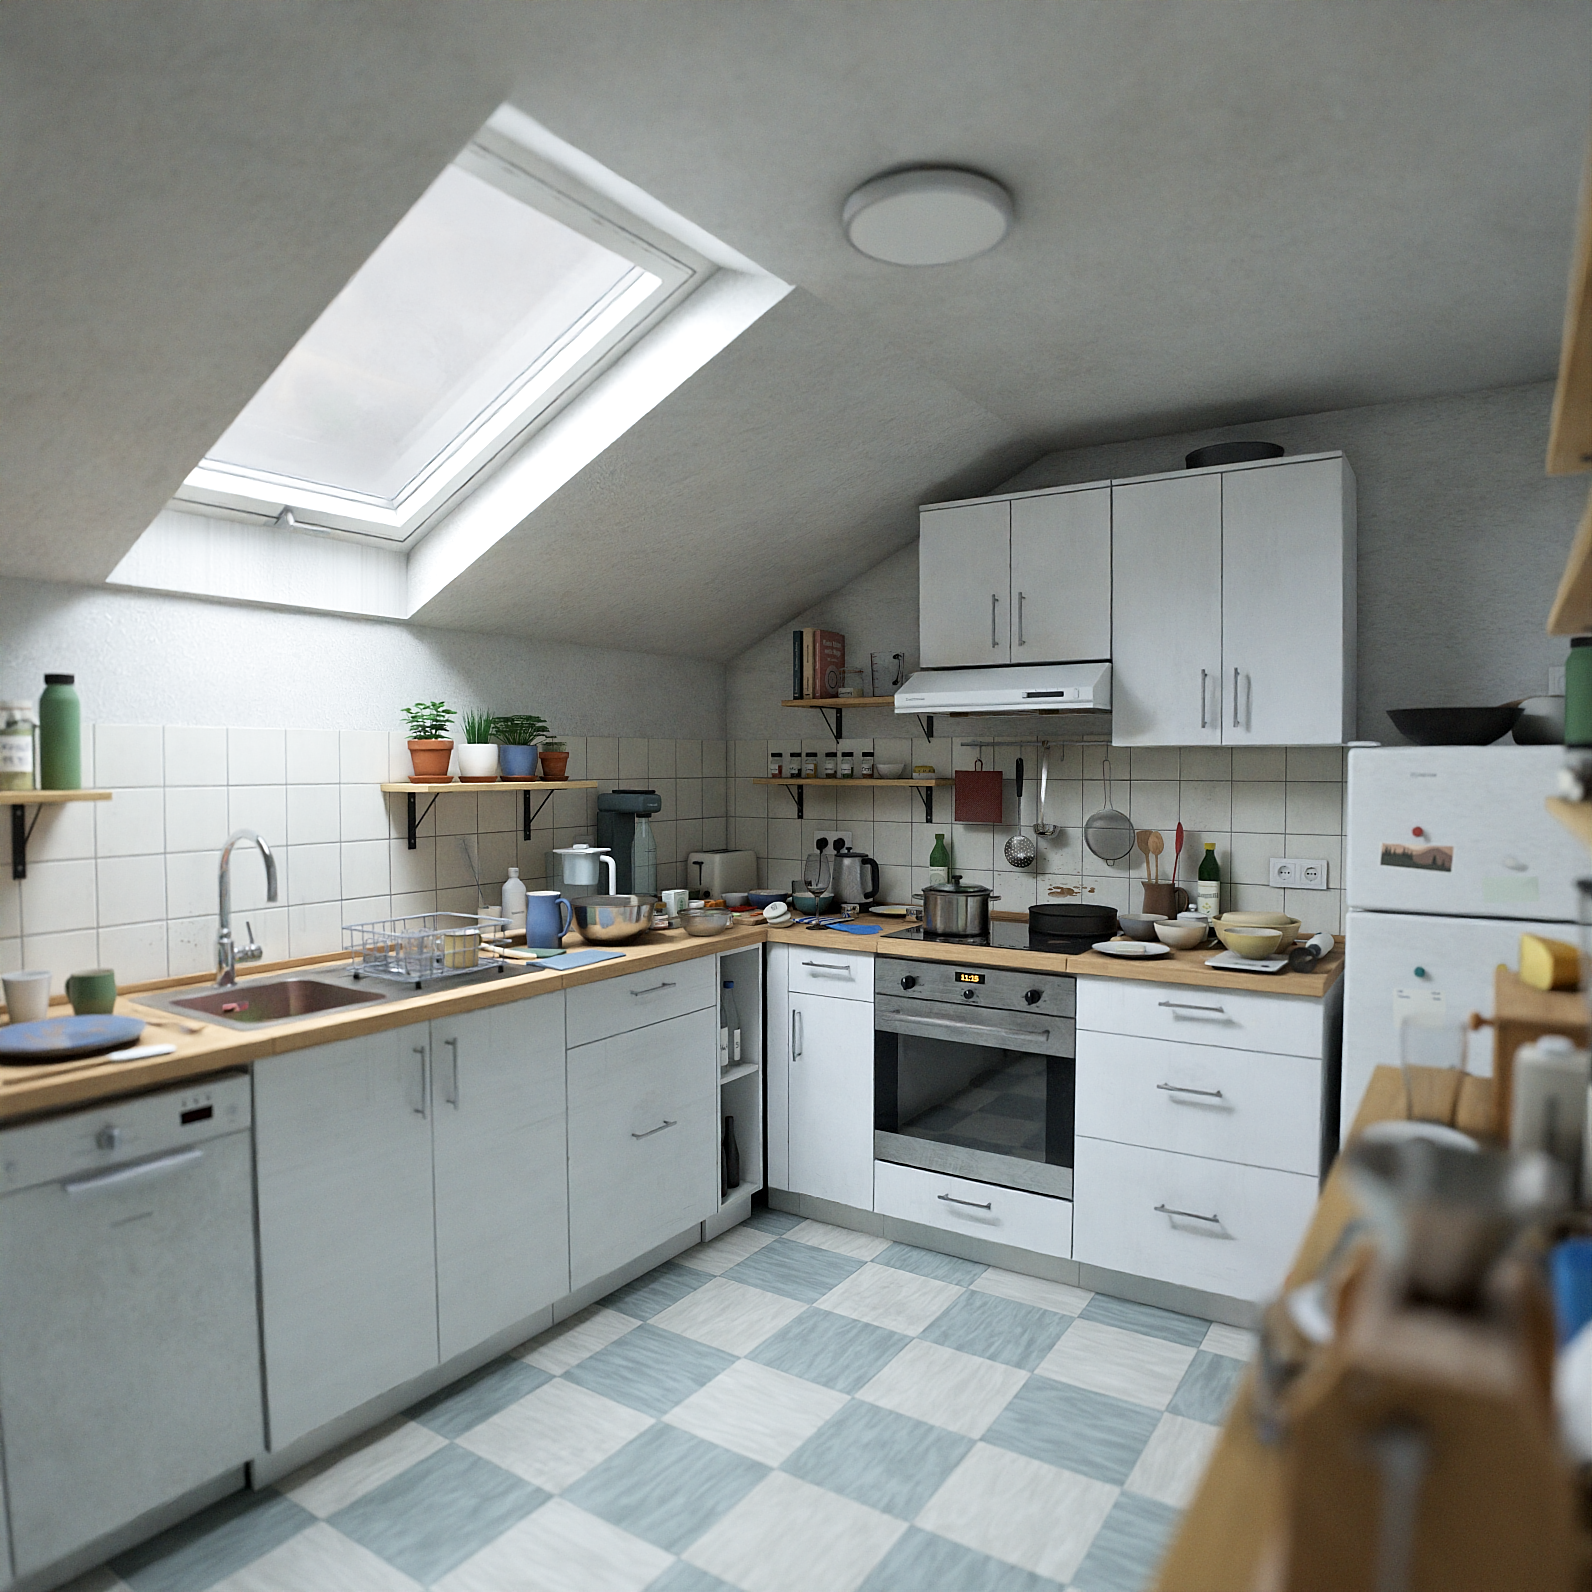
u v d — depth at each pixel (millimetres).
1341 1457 568
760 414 2637
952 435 3102
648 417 2477
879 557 3746
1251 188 1824
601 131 1667
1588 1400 724
